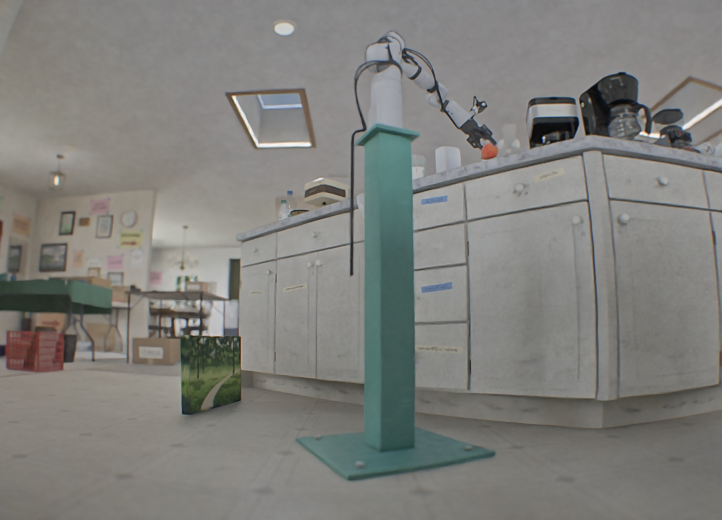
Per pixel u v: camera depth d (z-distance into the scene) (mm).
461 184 1577
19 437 935
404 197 1177
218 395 1791
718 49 2576
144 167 5596
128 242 6462
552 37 2948
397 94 1212
